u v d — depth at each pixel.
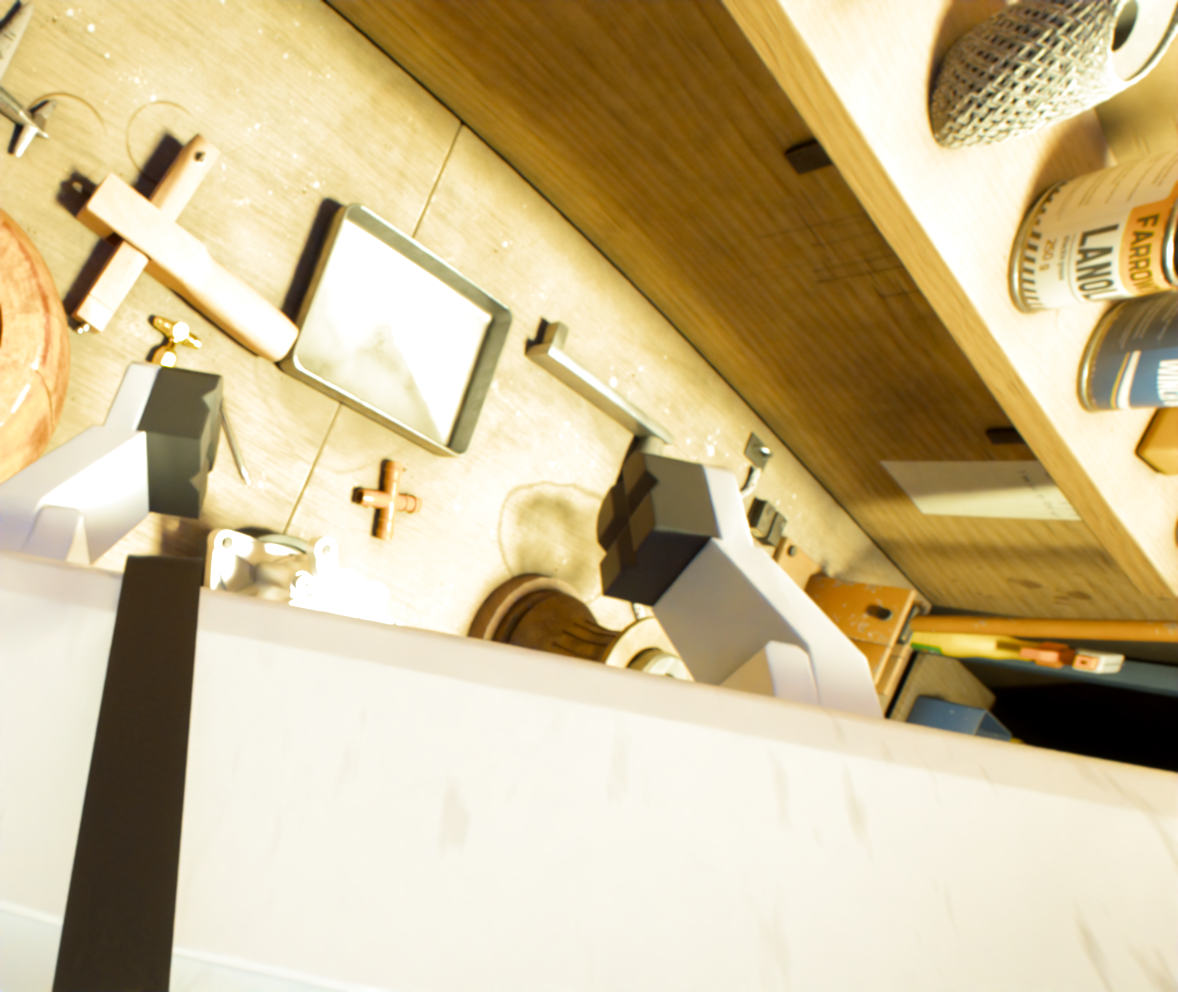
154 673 0.076
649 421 0.769
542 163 0.661
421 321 0.674
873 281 0.607
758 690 0.089
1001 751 0.074
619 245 0.720
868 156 0.376
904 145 0.378
